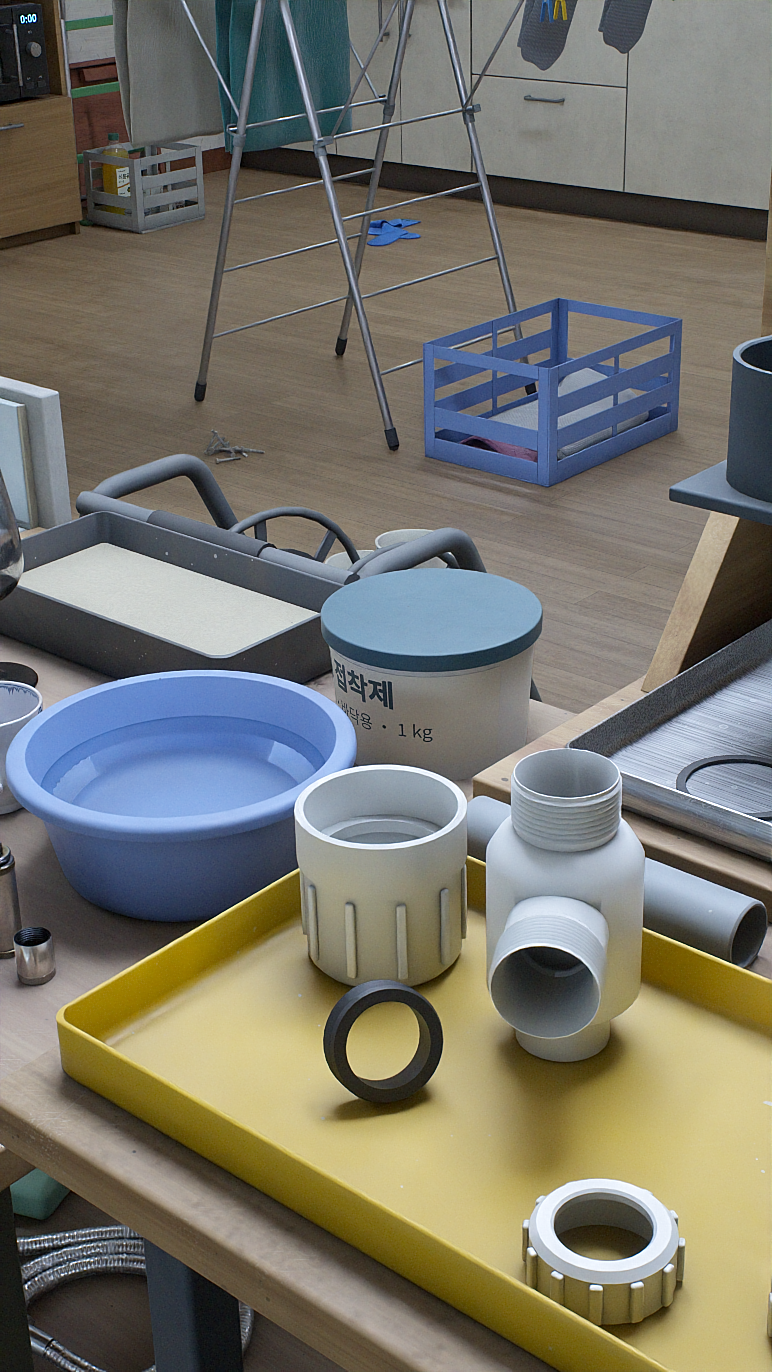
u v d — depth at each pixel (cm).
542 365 416.0
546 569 335.7
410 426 412.6
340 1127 71.8
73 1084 75.2
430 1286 63.7
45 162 581.0
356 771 82.1
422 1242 63.2
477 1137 71.1
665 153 571.8
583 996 69.8
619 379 383.2
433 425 389.1
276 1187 67.9
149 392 441.0
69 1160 72.1
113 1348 132.8
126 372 456.6
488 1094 73.4
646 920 82.0
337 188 657.1
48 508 146.7
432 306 506.4
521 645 111.7
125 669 126.3
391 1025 77.6
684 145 566.6
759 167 552.7
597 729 93.5
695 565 102.2
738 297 505.8
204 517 364.4
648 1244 65.7
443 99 619.9
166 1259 77.0
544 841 70.7
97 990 76.2
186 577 136.6
